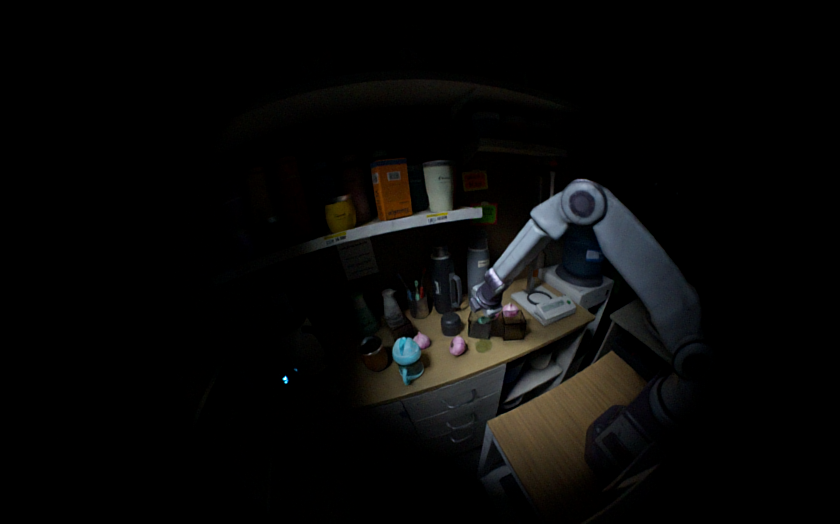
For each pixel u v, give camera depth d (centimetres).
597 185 21.5
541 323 79.1
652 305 21.7
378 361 61.7
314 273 71.6
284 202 48.1
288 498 50.4
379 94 39.9
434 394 62.1
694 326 17.0
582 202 23.2
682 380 19.4
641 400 26.9
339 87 30.4
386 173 49.1
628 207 85.9
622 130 67.8
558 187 90.8
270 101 24.6
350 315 86.0
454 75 35.7
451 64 47.2
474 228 86.5
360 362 68.7
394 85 36.1
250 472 36.2
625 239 21.7
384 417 60.3
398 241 78.2
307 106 34.3
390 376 63.3
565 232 28.9
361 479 87.8
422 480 97.8
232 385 77.5
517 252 35.4
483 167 73.9
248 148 39.6
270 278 64.8
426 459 93.7
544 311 77.4
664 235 114.4
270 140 41.9
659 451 18.3
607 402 47.5
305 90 26.8
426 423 70.6
